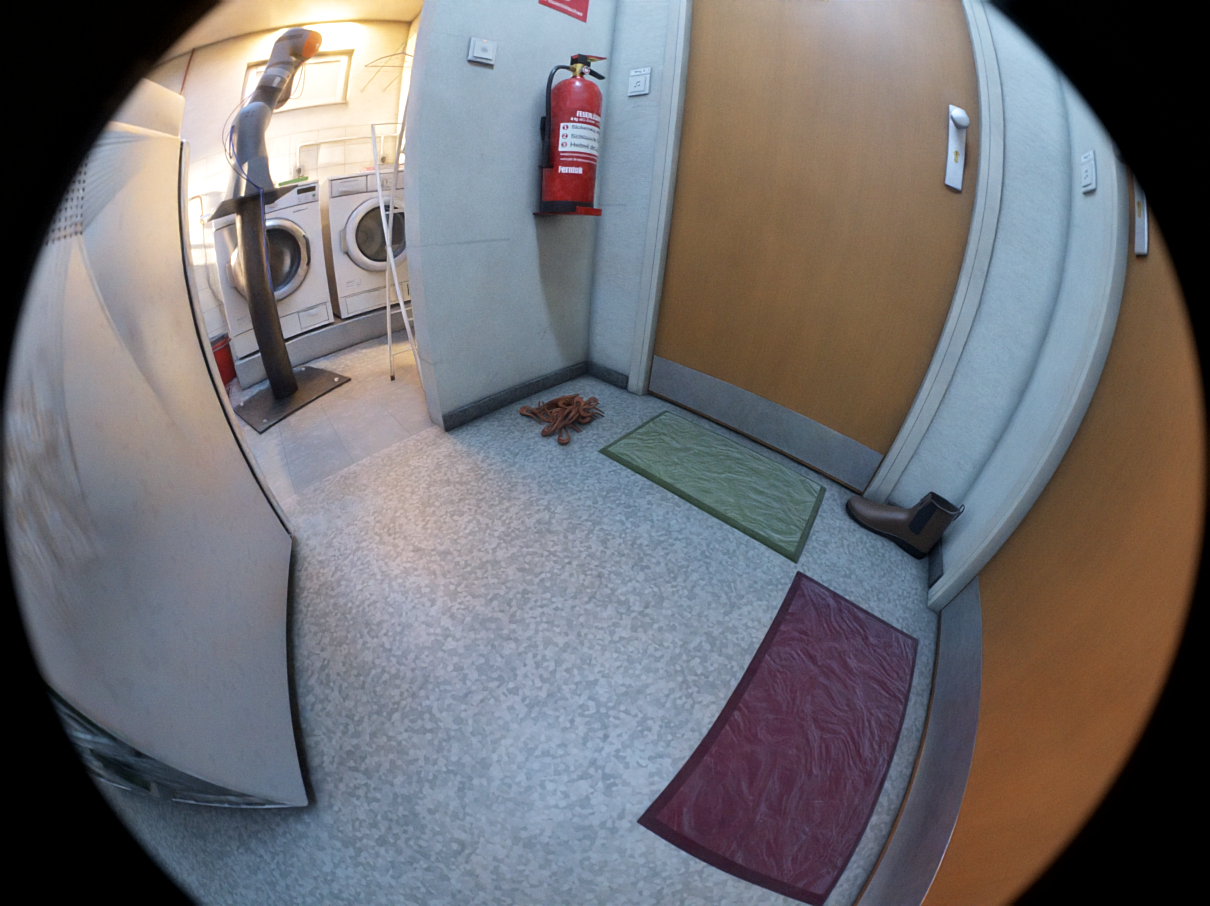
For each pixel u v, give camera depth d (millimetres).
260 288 855
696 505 855
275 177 1101
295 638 460
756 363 997
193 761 91
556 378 1306
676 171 841
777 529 796
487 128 625
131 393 151
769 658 535
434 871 223
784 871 229
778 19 352
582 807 343
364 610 546
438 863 235
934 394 644
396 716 408
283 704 318
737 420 1126
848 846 234
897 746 363
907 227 534
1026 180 210
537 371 1233
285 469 820
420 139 532
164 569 181
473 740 406
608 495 867
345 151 1360
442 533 723
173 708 107
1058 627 179
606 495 866
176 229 176
